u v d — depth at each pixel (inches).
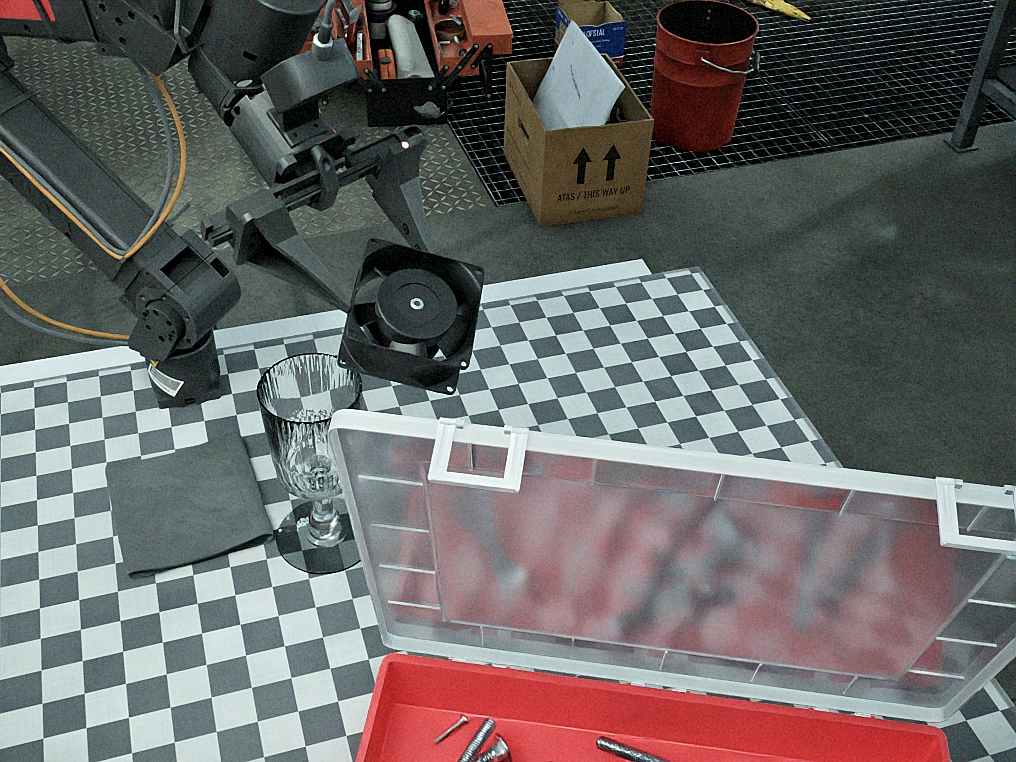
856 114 124.47
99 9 29.75
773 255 103.56
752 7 141.65
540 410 40.56
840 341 94.99
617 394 41.30
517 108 107.00
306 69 26.87
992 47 110.68
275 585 34.60
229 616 33.72
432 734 30.84
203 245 37.73
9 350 90.78
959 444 86.56
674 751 30.71
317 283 29.63
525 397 41.03
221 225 28.87
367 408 40.35
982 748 31.36
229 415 39.86
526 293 45.63
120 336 38.48
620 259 102.35
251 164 111.93
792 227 106.92
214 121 117.63
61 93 120.74
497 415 40.30
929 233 106.94
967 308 98.81
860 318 97.31
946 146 118.64
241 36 28.58
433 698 31.10
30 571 34.68
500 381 41.60
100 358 41.98
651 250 103.51
